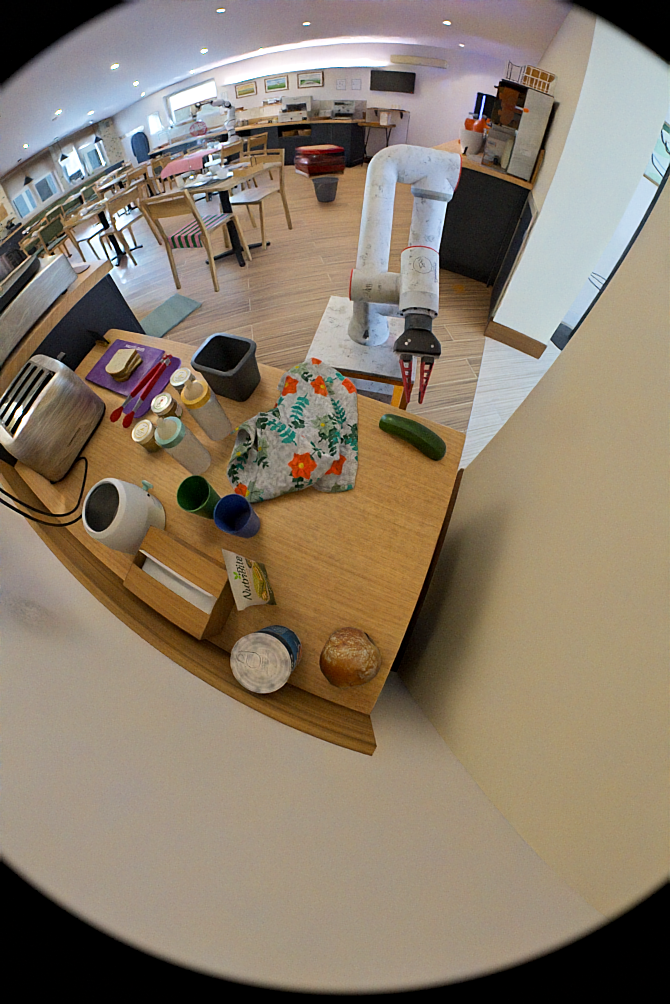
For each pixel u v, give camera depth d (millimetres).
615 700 156
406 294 511
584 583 290
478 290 1930
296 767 222
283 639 385
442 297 1862
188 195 1167
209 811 114
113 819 60
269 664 353
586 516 337
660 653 136
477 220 1510
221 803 128
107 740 127
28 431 420
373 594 494
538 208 945
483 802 202
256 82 2266
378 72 1921
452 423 1447
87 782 75
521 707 282
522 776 196
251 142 2393
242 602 328
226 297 1855
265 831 114
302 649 456
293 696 382
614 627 208
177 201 1208
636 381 282
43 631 190
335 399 629
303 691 419
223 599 428
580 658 235
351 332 964
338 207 2559
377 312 861
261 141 2502
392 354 961
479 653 470
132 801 85
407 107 2480
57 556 381
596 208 726
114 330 776
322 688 429
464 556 803
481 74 1487
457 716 414
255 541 527
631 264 287
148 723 182
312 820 143
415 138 2997
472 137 1145
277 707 323
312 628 470
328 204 2605
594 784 110
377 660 414
